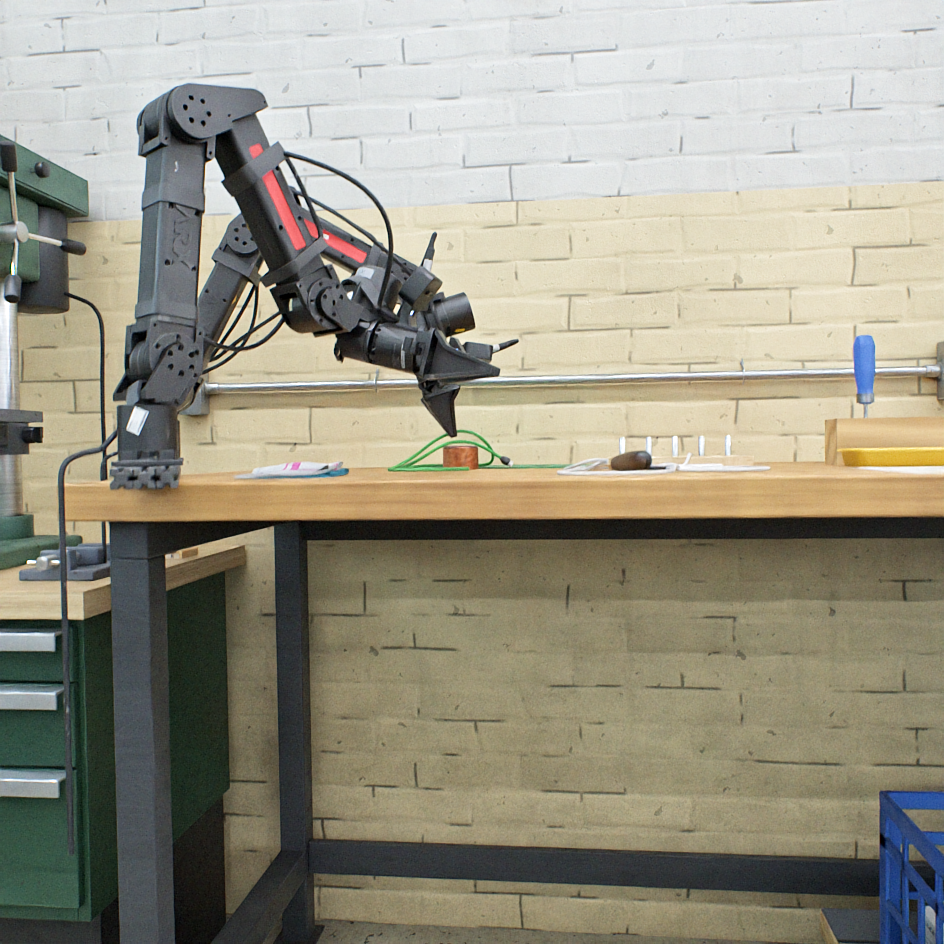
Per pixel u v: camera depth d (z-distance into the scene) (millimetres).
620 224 1731
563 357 1750
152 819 1137
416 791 1808
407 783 1810
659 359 1729
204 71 1819
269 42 1802
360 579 1810
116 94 1843
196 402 1790
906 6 1659
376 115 1781
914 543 1683
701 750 1740
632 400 1737
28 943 1368
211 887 1748
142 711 1134
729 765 1734
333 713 1824
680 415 1727
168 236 967
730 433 1717
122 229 1849
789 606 1713
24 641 1254
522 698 1778
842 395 1691
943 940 1308
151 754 1135
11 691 1261
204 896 1716
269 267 1100
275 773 1842
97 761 1329
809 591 1708
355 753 1821
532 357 1757
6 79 1870
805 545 1707
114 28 1839
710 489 991
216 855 1773
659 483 997
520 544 1770
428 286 1132
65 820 1291
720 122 1704
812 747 1715
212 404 1836
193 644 1658
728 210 1706
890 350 1679
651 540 1740
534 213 1749
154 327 955
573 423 1752
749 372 1685
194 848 1675
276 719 1839
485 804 1792
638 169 1724
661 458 1412
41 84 1861
